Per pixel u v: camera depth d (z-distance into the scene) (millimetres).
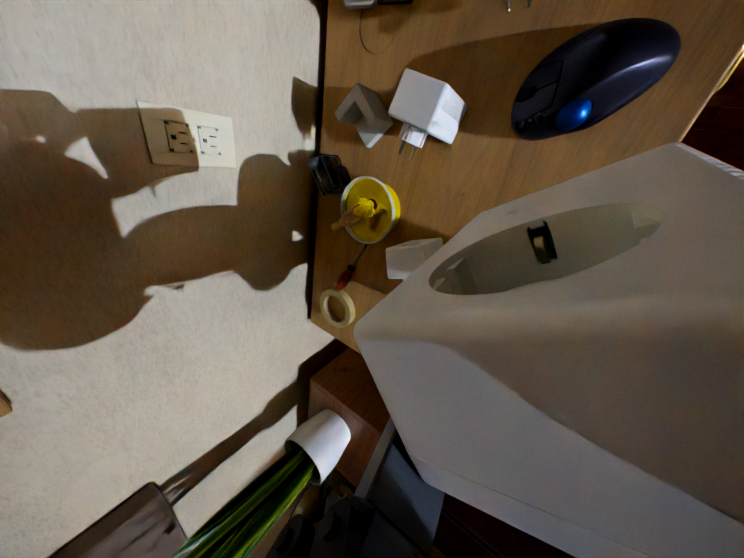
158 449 518
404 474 66
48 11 232
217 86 355
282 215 533
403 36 369
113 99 284
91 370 370
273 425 846
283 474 613
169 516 558
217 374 564
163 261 389
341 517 58
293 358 782
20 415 327
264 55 387
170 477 574
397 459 67
